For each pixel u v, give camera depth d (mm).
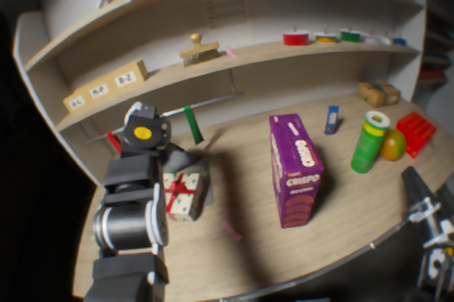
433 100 927
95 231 159
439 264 117
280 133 318
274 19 524
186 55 452
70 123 430
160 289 137
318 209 407
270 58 448
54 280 977
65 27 360
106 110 623
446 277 95
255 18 515
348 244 323
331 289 835
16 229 1182
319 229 369
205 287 320
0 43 1801
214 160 609
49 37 351
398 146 396
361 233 331
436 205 175
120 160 226
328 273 920
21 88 4749
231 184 521
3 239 878
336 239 340
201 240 406
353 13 516
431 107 973
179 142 726
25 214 1460
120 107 633
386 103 651
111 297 94
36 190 1840
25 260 1082
